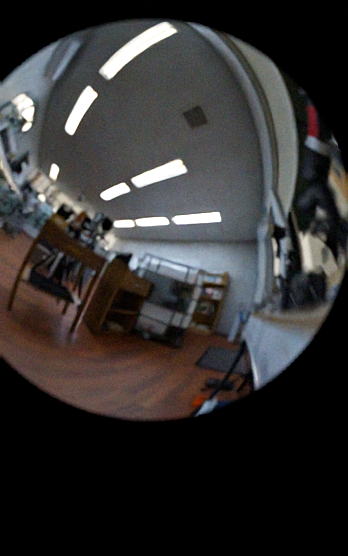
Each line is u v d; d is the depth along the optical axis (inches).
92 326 32.97
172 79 31.34
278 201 35.43
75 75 30.08
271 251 54.14
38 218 156.20
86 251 33.72
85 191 152.67
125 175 102.09
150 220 153.03
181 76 28.62
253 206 72.46
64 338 18.71
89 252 34.43
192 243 150.97
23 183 125.40
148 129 60.95
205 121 45.21
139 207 136.21
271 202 43.40
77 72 28.19
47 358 7.45
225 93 28.02
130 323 43.61
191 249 146.36
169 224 141.85
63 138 82.68
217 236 123.64
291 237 24.65
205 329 69.84
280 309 6.05
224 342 47.05
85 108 57.40
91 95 47.20
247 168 54.37
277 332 2.31
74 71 26.90
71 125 72.40
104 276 48.71
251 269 86.92
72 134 77.07
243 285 83.23
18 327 9.29
